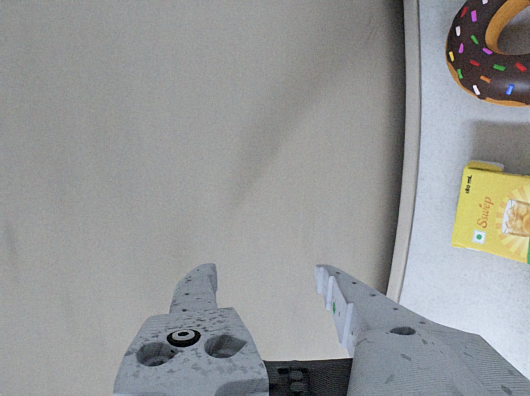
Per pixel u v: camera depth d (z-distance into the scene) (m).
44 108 0.076
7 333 0.076
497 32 0.145
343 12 0.170
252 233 0.145
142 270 0.108
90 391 0.096
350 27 0.177
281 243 0.160
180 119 0.111
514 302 0.164
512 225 0.136
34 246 0.079
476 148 0.181
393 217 0.256
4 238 0.073
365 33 0.190
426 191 0.216
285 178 0.155
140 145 0.102
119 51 0.090
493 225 0.145
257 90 0.134
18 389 0.080
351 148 0.193
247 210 0.141
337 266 0.202
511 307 0.165
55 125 0.080
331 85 0.170
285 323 0.173
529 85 0.125
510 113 0.160
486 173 0.147
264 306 0.158
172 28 0.101
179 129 0.112
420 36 0.203
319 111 0.166
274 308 0.164
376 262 0.246
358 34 0.184
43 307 0.083
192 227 0.122
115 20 0.086
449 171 0.200
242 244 0.142
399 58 0.231
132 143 0.100
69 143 0.084
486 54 0.140
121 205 0.100
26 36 0.070
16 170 0.074
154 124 0.104
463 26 0.148
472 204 0.155
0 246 0.073
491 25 0.142
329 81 0.169
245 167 0.136
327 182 0.180
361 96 0.194
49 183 0.081
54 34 0.074
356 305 0.073
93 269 0.095
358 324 0.069
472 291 0.187
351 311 0.075
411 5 0.199
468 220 0.157
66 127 0.082
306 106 0.158
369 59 0.197
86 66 0.083
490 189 0.145
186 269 0.122
